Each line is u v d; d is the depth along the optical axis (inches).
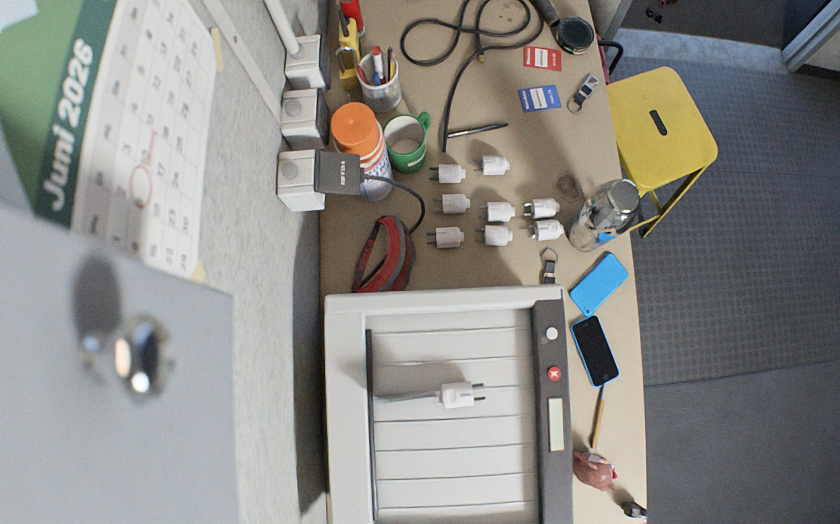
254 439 21.32
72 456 5.48
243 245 21.51
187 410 9.11
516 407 27.18
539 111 38.22
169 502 7.93
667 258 65.85
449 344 27.86
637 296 65.05
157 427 7.90
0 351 4.35
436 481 26.58
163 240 14.22
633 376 34.55
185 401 9.07
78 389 5.82
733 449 60.76
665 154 41.58
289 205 28.09
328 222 37.00
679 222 66.70
